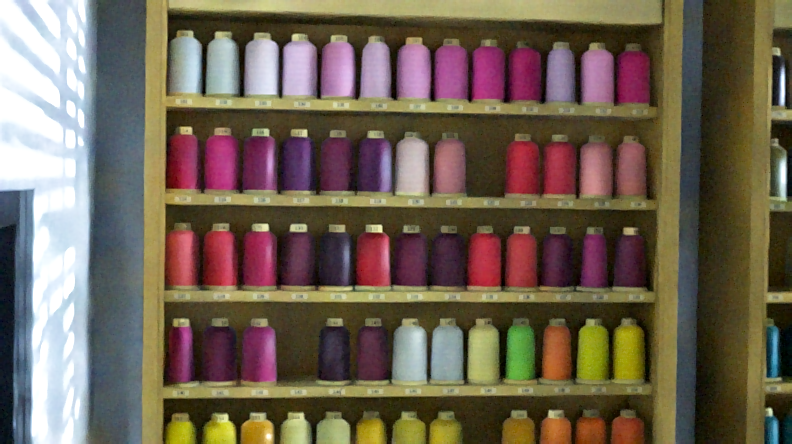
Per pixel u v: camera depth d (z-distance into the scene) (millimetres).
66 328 1902
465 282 2715
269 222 2657
